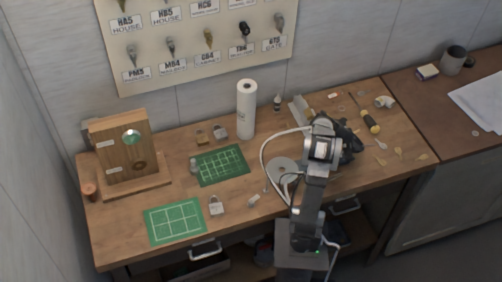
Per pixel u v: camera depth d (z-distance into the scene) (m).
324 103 1.887
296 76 1.830
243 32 1.504
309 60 1.786
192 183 1.665
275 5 1.517
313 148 1.244
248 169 1.698
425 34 1.895
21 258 0.892
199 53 1.563
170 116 1.767
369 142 1.775
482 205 2.308
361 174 1.691
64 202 1.529
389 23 1.777
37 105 1.518
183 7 1.409
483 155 1.843
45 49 1.380
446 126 1.822
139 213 1.595
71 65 1.451
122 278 1.643
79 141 1.709
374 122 1.791
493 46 2.087
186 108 1.763
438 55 2.029
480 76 1.979
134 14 1.372
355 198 1.775
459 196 2.114
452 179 1.942
